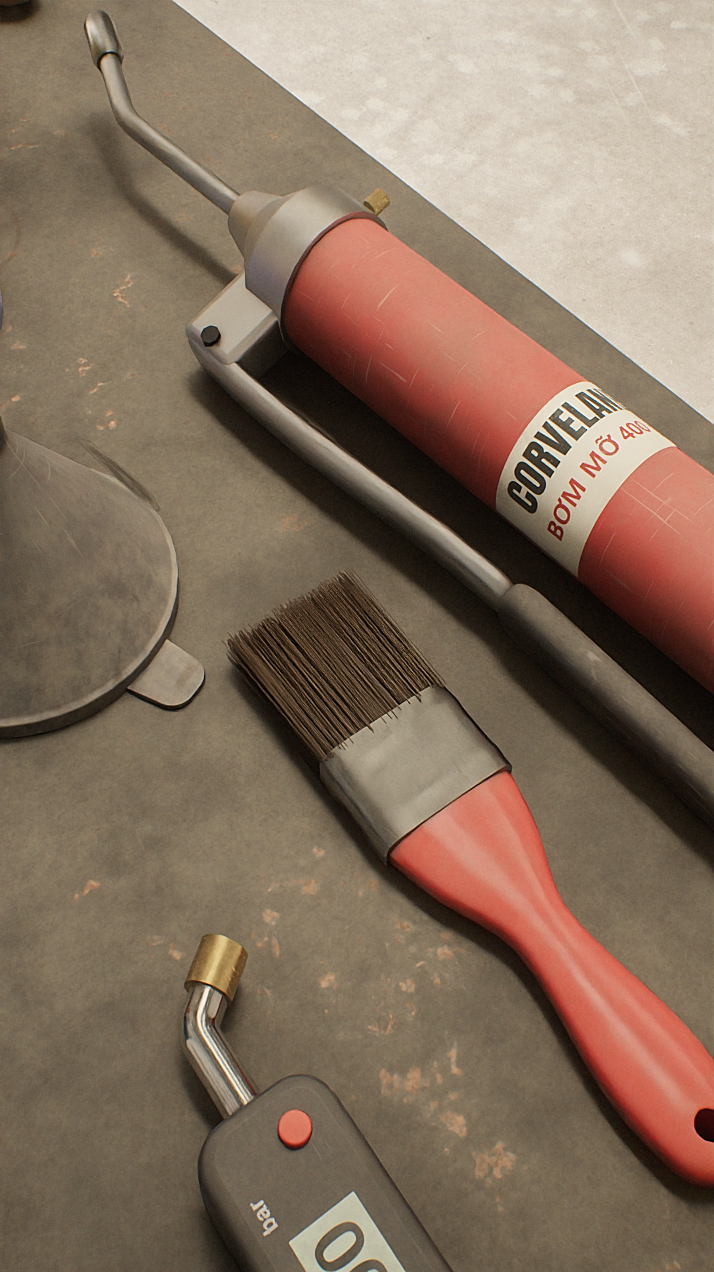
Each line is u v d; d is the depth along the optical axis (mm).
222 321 538
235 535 510
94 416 544
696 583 439
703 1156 367
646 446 462
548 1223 369
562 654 453
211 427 543
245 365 536
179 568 499
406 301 503
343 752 436
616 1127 384
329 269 518
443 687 453
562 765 455
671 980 411
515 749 458
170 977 407
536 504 472
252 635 469
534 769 453
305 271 522
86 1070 389
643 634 466
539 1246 365
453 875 414
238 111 672
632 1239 367
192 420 545
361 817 427
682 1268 363
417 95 2212
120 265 600
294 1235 340
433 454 506
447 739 439
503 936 408
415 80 2238
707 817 430
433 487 527
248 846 433
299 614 470
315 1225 341
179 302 586
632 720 439
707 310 1920
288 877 427
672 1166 370
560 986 395
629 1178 376
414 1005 404
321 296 518
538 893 411
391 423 520
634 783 451
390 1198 346
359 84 2226
